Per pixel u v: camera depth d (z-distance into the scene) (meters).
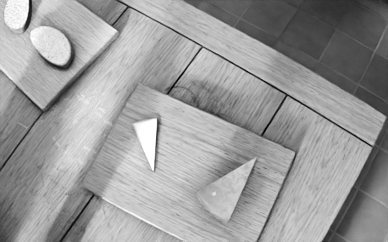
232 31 0.642
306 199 0.543
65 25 0.651
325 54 1.439
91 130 0.602
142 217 0.534
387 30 1.458
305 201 0.542
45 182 0.579
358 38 1.454
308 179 0.553
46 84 0.615
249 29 1.497
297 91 0.599
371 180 1.269
